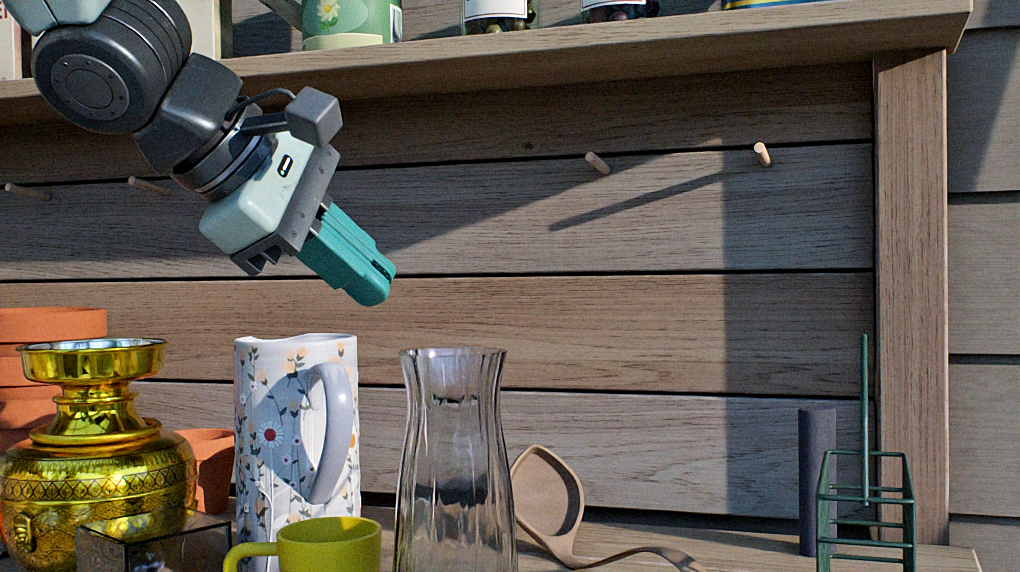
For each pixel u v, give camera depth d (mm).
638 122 1018
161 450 801
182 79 604
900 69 898
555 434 1057
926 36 843
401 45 917
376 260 700
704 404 1005
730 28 821
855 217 954
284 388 799
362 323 1126
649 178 1016
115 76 562
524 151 1058
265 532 805
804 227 969
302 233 636
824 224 963
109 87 568
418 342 1105
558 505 916
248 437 810
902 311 903
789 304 976
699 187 1000
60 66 561
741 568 837
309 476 805
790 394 980
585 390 1080
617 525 980
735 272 1023
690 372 1009
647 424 1025
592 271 1040
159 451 799
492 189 1071
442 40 904
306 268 1147
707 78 995
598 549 899
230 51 1081
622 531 958
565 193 1045
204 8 1060
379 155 1113
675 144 1007
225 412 1188
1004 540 953
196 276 1196
